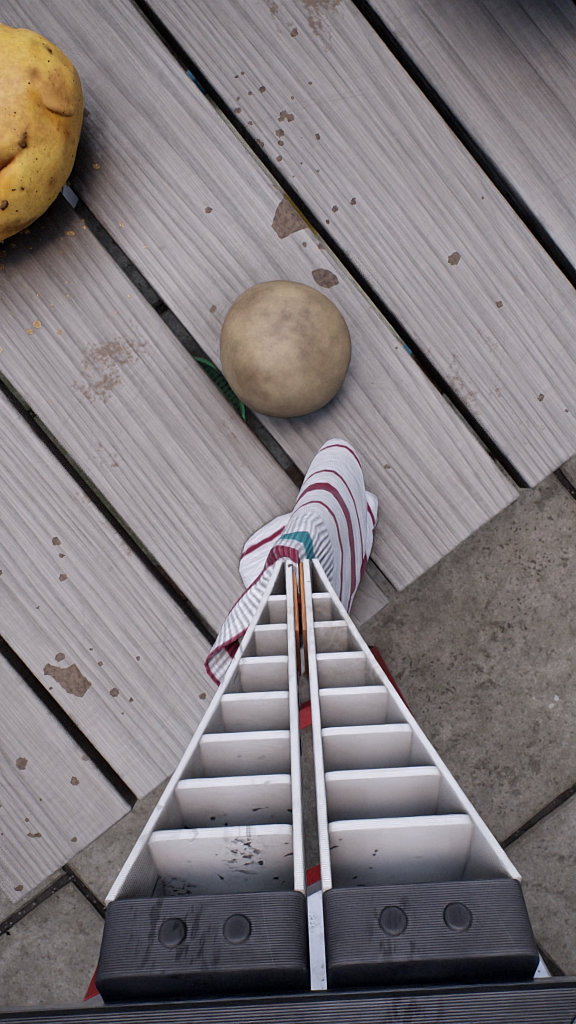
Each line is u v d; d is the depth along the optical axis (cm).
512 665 108.2
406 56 33.9
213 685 34.8
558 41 33.7
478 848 13.7
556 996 10.6
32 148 28.9
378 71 33.6
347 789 14.7
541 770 108.9
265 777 14.6
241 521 34.5
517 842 109.4
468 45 33.6
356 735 15.4
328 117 33.7
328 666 17.3
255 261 33.9
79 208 104.3
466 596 107.6
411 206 33.9
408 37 33.6
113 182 33.7
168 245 33.8
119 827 108.5
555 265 34.1
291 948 12.0
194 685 34.8
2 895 108.7
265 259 33.9
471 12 33.5
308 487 26.0
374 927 12.2
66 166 30.6
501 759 108.8
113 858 108.7
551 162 33.9
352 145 33.7
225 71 33.5
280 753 15.7
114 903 12.7
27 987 109.3
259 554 34.3
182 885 14.7
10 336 33.9
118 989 12.1
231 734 15.5
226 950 12.0
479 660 108.0
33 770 34.9
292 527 22.6
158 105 33.5
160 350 34.0
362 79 33.6
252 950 12.0
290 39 33.5
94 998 52.8
